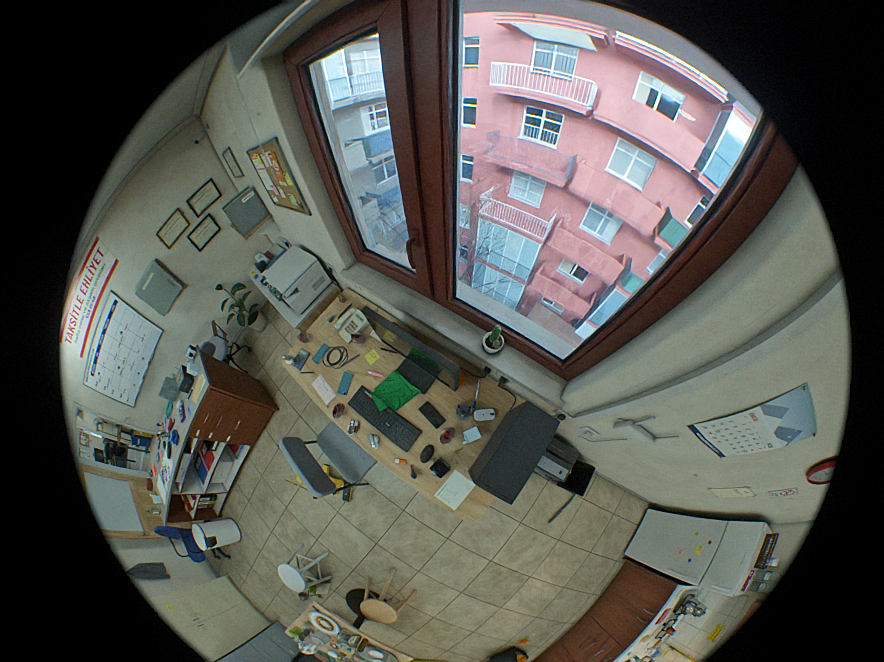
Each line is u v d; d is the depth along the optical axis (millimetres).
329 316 1404
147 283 614
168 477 610
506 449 771
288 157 519
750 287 134
